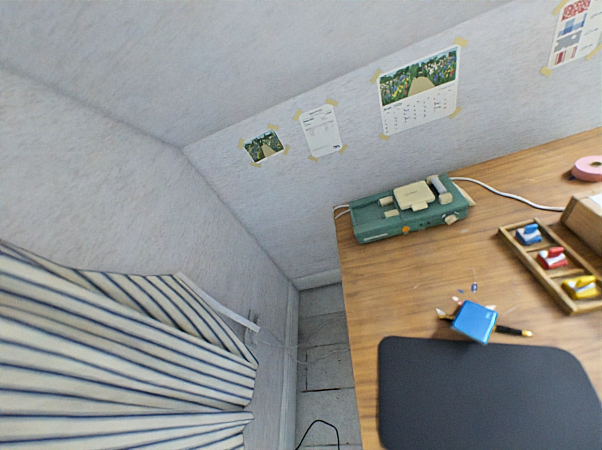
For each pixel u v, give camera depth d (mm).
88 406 392
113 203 572
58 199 468
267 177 943
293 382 1159
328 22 516
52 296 382
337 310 1370
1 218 386
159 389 514
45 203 447
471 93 725
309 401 1111
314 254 1312
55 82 495
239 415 682
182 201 795
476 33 619
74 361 385
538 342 371
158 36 458
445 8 551
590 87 713
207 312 693
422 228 588
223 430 648
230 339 757
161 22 435
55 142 488
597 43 633
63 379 376
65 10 381
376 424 379
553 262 417
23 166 430
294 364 1221
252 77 615
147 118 664
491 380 359
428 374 393
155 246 651
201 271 793
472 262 496
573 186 523
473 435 327
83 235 493
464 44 635
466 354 392
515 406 331
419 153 872
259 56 558
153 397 510
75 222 486
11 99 437
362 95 728
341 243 672
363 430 380
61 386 371
